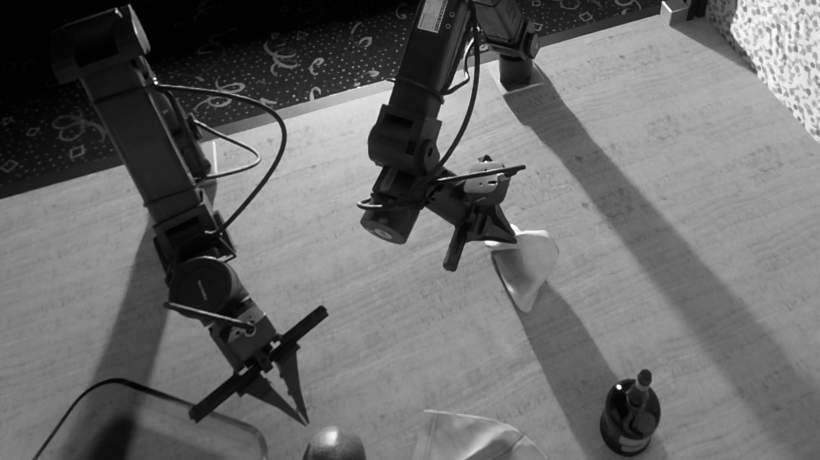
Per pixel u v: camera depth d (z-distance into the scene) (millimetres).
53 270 974
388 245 991
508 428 809
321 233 1008
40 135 2257
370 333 898
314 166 1098
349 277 956
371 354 878
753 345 875
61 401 845
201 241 762
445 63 804
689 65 1244
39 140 2241
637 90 1202
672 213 1019
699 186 1053
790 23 1096
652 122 1148
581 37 1306
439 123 823
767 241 982
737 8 1226
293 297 937
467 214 865
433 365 866
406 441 803
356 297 935
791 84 1135
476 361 868
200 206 774
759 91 1194
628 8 2659
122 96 724
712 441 796
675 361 863
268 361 756
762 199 1034
